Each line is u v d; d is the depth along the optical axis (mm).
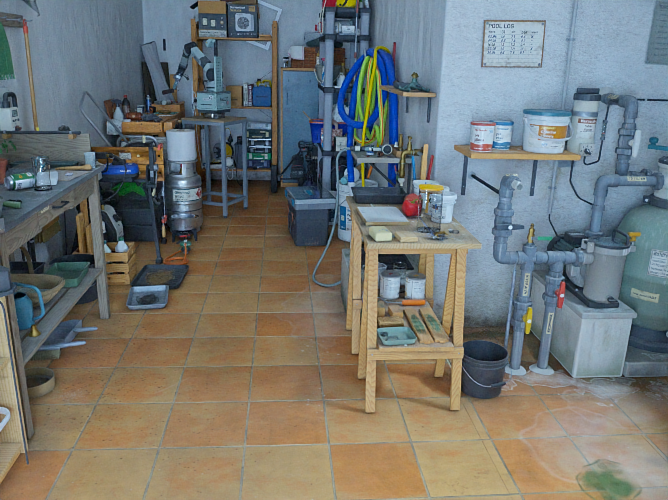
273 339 3247
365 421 2533
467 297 3416
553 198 3281
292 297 3820
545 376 2930
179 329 3334
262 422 2507
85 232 3952
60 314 2737
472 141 2919
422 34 3459
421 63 3480
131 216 4811
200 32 6427
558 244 3225
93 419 2491
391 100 3998
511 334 3377
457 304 2551
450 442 2406
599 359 2898
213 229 5259
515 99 3105
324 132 5489
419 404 2668
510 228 2664
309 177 6108
